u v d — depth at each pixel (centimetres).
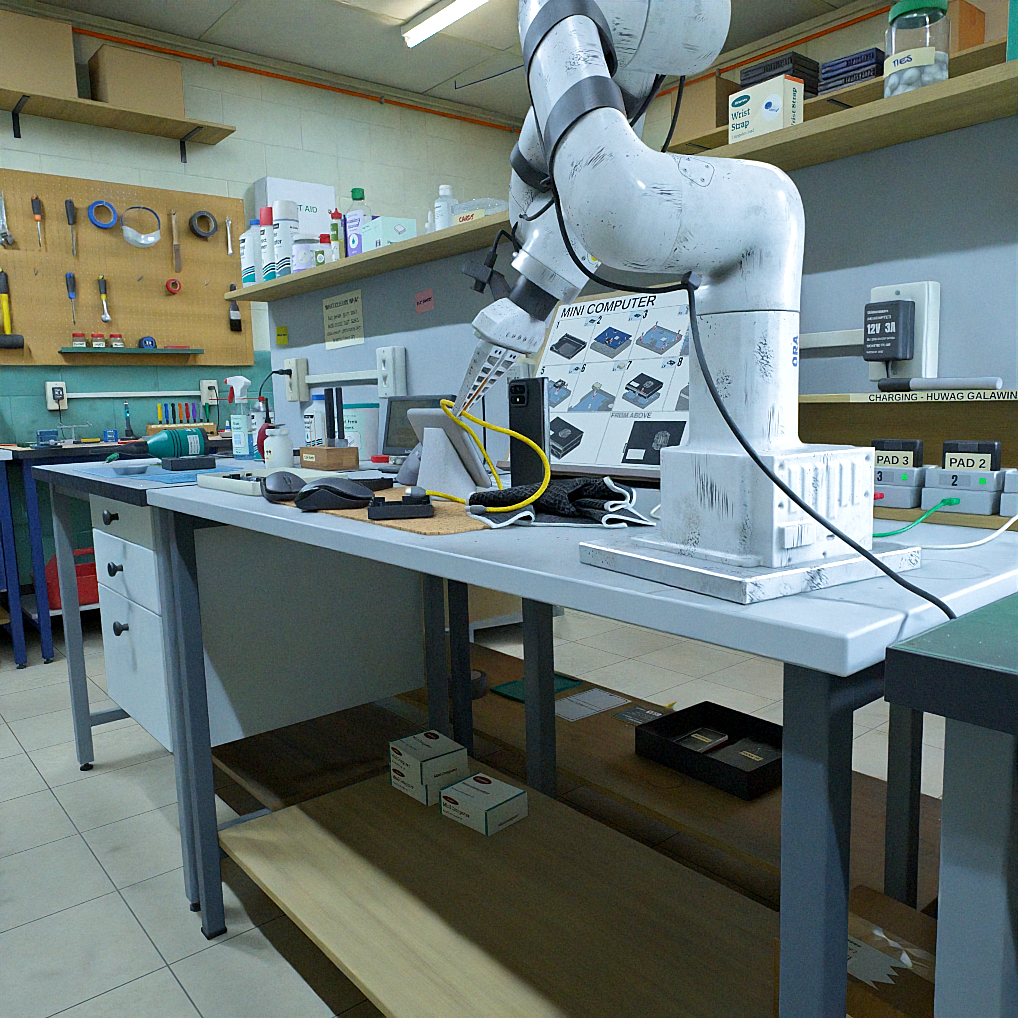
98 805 202.8
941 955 47.7
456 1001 107.6
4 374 354.1
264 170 417.1
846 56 378.5
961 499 81.6
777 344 60.3
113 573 166.4
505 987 109.9
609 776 174.4
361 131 448.6
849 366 113.2
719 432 61.7
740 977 110.5
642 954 115.6
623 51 66.4
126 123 366.1
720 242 58.6
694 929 120.7
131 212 377.3
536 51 62.1
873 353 102.9
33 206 350.6
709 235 58.0
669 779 172.2
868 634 48.4
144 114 355.6
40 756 232.6
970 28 324.6
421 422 117.3
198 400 405.9
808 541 57.7
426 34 371.1
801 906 53.8
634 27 64.9
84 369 373.2
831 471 58.6
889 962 94.6
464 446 108.0
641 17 64.6
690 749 172.1
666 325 129.3
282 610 168.6
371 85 446.8
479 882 133.9
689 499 61.5
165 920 156.6
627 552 63.9
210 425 386.1
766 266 59.6
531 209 89.0
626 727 199.7
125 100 351.7
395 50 407.8
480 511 94.5
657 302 132.6
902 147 104.9
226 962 144.2
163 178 387.6
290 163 425.4
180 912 158.9
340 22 376.1
